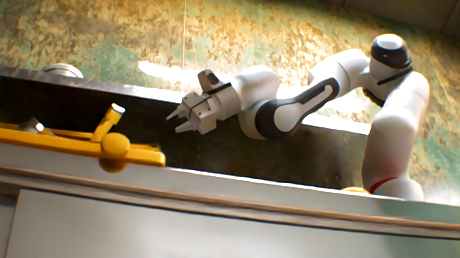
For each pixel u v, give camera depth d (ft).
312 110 4.635
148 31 7.453
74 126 5.177
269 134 4.486
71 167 2.565
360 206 2.849
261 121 4.473
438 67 8.790
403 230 2.868
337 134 5.375
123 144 2.648
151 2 7.959
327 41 8.387
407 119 4.071
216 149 5.456
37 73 4.837
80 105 5.001
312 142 5.438
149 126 5.214
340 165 5.685
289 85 7.383
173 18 7.803
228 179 2.759
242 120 4.809
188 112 4.592
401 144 4.044
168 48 7.298
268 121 4.445
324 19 8.831
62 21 7.174
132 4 7.813
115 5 7.701
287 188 2.813
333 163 5.660
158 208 2.616
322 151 5.531
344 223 2.805
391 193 3.916
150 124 5.197
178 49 7.333
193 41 7.535
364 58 5.099
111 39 7.148
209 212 2.651
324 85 4.724
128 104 5.018
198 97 4.616
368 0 9.222
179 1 8.148
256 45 7.831
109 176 2.588
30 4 7.277
